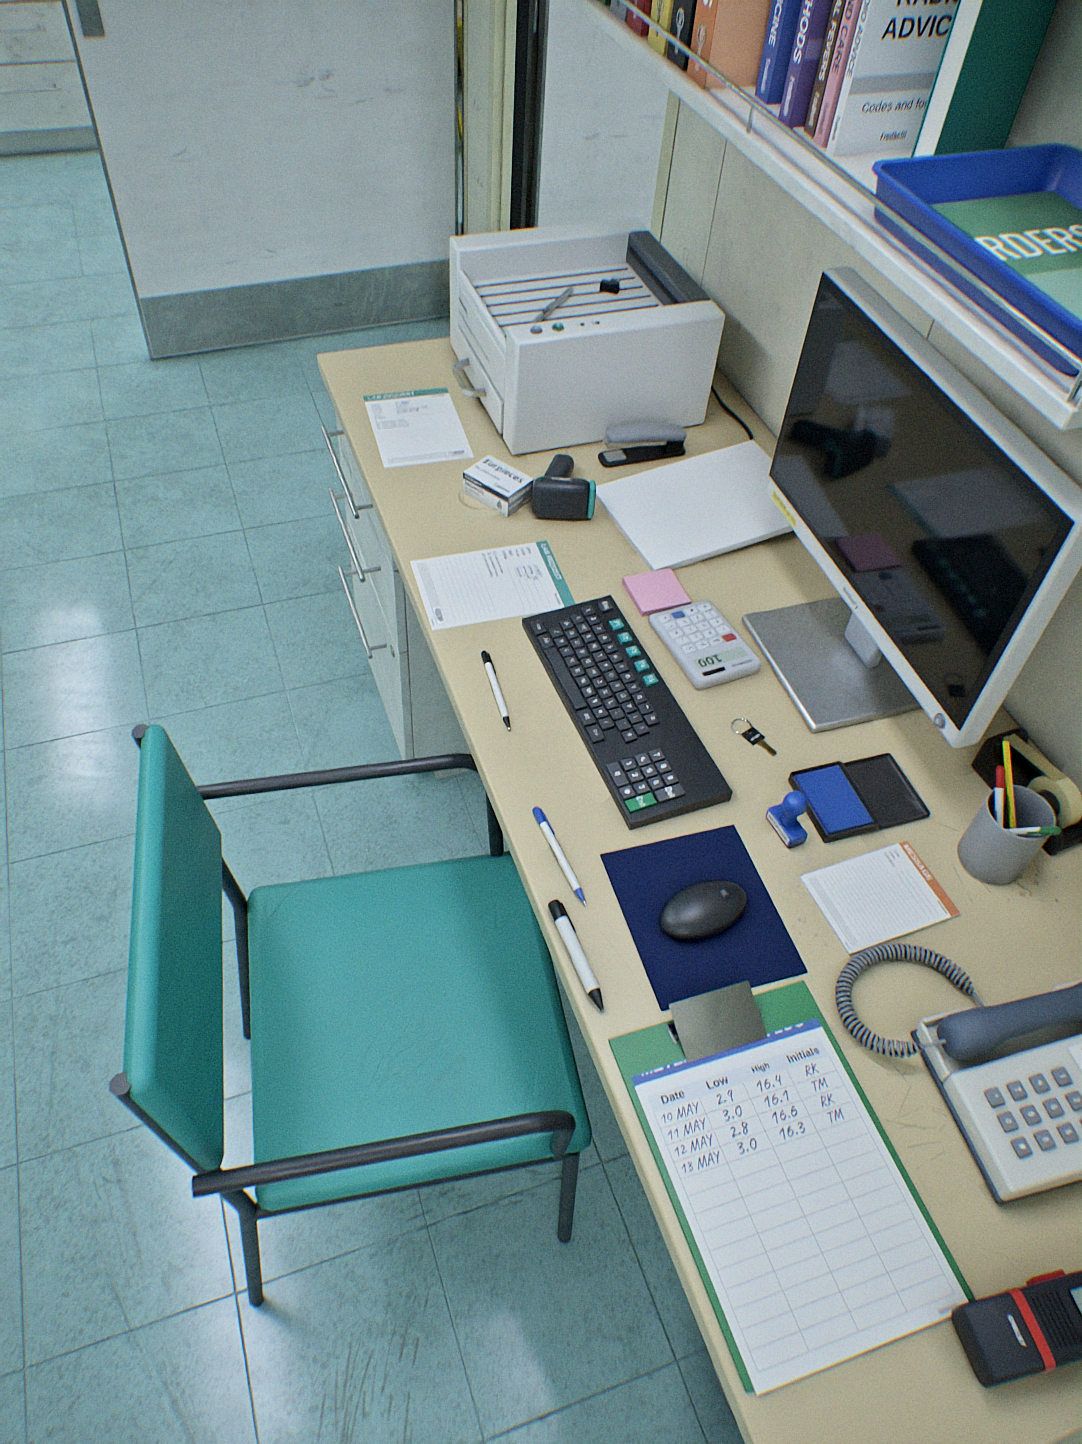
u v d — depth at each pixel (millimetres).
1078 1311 888
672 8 1338
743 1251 938
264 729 2278
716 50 1271
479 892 1512
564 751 1312
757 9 1252
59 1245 1591
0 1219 1611
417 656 1914
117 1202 1635
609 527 1610
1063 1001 1040
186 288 3095
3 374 3126
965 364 1333
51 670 2359
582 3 1532
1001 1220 970
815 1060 1060
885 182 1024
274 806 2146
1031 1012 1030
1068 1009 1035
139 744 1213
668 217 1991
